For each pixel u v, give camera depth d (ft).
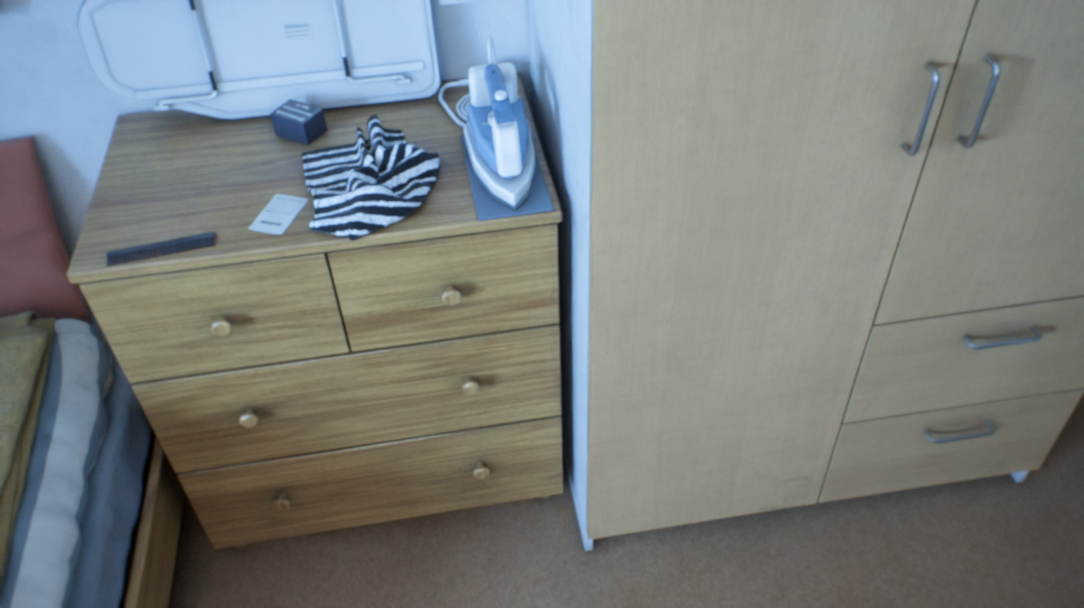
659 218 4.380
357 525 6.387
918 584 6.198
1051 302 5.298
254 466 5.773
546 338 5.417
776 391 5.453
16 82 5.408
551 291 5.162
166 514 5.743
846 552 6.384
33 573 4.406
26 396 4.986
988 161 4.479
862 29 3.856
